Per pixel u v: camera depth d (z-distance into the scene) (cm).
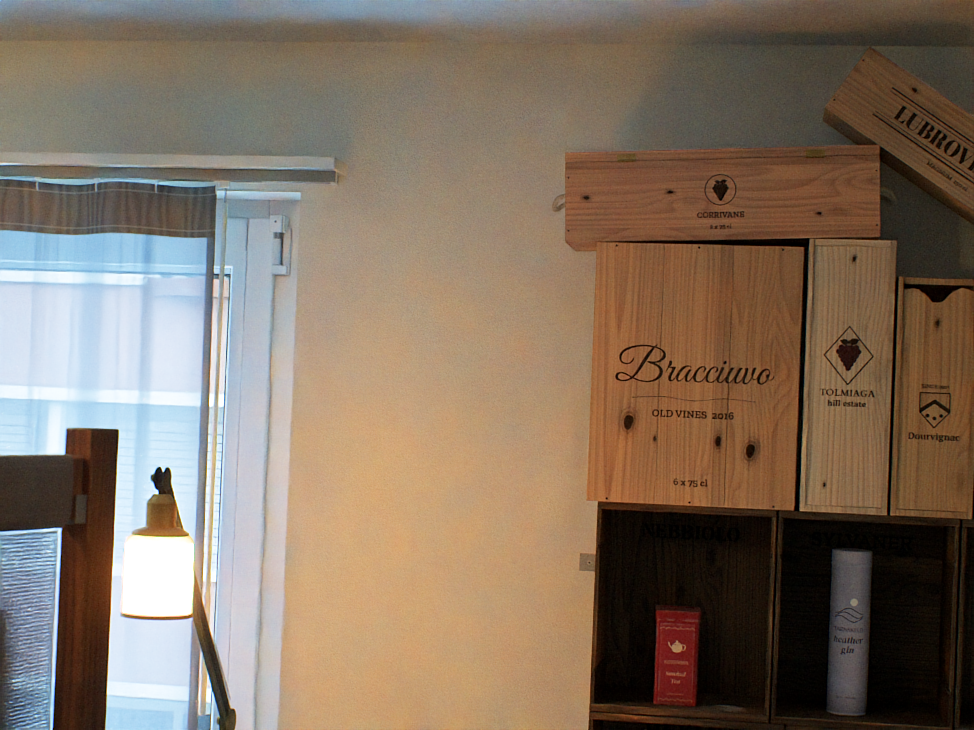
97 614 153.5
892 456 265.6
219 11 282.2
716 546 287.1
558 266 295.0
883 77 267.4
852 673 269.8
